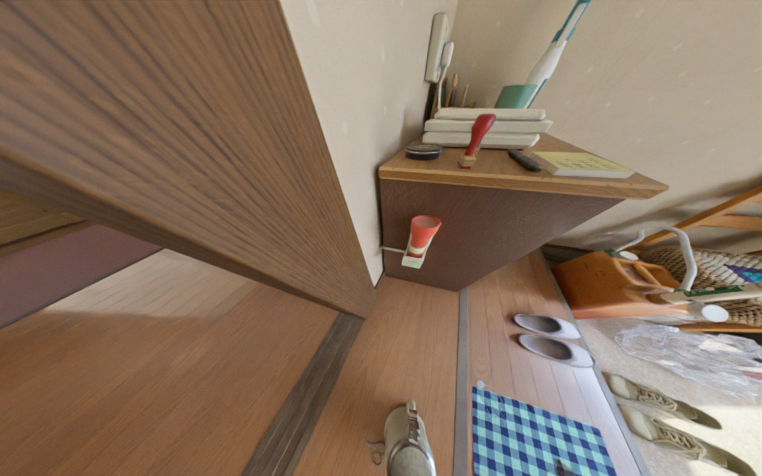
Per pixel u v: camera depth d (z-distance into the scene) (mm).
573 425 447
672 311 510
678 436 481
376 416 370
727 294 411
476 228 274
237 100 57
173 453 336
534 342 594
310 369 436
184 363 454
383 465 320
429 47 280
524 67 427
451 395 394
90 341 503
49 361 465
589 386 507
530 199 202
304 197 102
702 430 531
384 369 435
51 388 419
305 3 83
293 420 366
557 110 479
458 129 256
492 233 274
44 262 764
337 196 136
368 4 122
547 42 386
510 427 447
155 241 95
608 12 337
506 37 395
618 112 451
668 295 499
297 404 387
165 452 338
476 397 493
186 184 52
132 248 828
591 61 393
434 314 544
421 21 221
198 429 361
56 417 379
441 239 330
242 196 69
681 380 624
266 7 57
